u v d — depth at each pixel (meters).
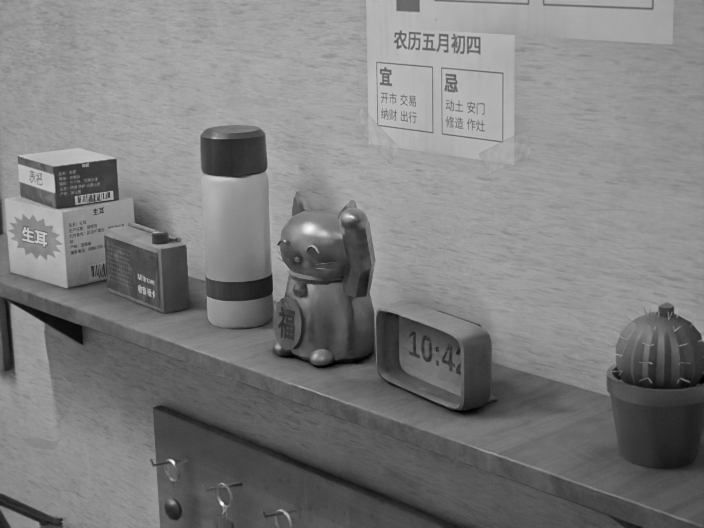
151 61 1.652
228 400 1.658
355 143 1.414
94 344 1.864
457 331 1.171
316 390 1.252
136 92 1.686
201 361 1.373
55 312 1.569
